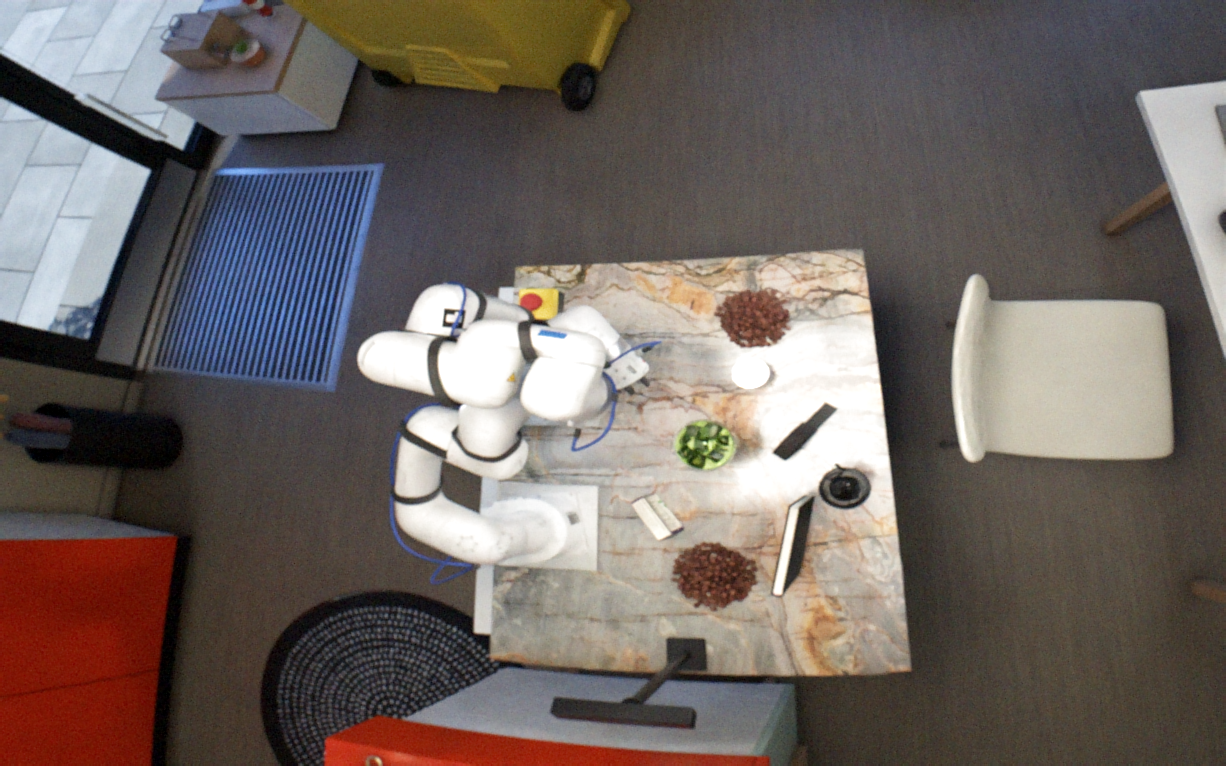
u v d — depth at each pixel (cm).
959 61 258.0
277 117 262.1
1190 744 112.3
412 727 90.6
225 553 172.9
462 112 276.3
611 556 105.1
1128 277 198.4
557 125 266.0
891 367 193.3
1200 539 147.2
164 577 156.4
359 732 85.6
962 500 165.7
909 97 251.7
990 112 242.7
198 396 210.1
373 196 256.2
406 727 90.2
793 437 109.9
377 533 176.0
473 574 166.3
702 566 101.5
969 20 269.0
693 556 102.8
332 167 267.5
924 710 130.1
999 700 129.1
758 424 118.1
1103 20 259.3
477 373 78.6
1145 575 144.0
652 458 116.3
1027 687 130.2
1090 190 218.5
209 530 178.1
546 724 100.2
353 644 152.8
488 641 152.5
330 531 177.0
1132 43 250.9
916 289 207.5
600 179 248.6
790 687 122.5
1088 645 134.8
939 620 145.5
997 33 263.2
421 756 79.6
